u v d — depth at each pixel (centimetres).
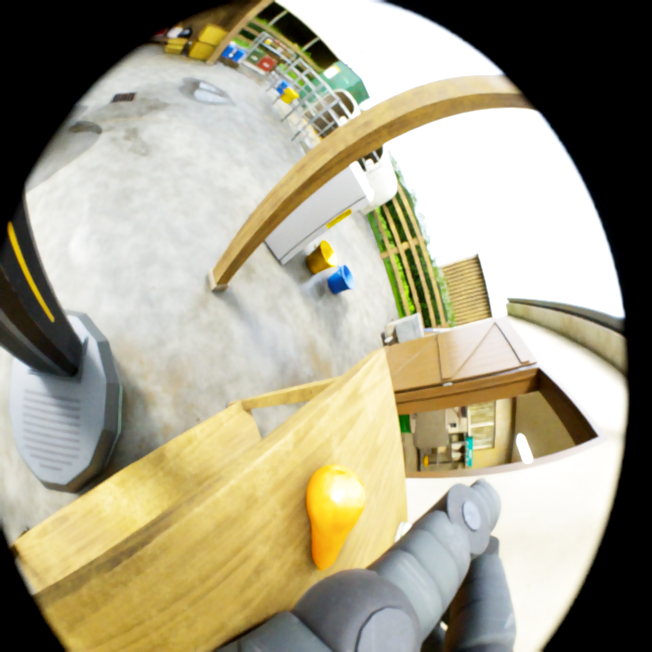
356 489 17.9
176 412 82.4
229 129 114.6
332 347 191.6
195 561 11.0
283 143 184.4
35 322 8.7
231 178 117.1
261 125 153.6
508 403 287.2
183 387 86.6
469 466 362.2
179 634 7.5
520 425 244.0
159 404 76.2
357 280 271.6
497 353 125.3
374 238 424.2
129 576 6.7
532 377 88.1
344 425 28.8
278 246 138.1
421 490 74.0
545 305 109.6
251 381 118.4
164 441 75.7
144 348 72.5
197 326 95.1
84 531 27.5
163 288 80.6
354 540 27.9
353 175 84.5
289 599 16.7
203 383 95.1
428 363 186.1
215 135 102.5
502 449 311.0
